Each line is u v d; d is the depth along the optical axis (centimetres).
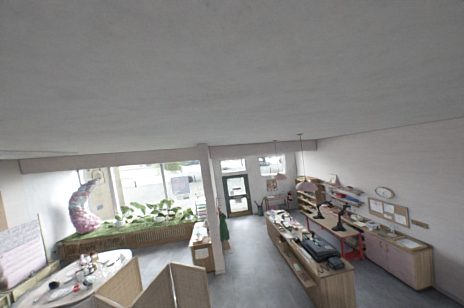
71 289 201.9
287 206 546.9
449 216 193.8
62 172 382.9
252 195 521.5
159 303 131.8
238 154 383.5
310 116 106.9
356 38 31.6
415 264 209.9
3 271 252.6
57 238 350.1
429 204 210.9
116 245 381.9
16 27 23.4
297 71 43.2
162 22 24.4
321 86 55.3
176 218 428.8
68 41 26.7
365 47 34.8
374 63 42.1
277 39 30.1
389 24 28.5
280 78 46.6
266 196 527.3
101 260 257.5
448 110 125.5
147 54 31.5
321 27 27.9
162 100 56.9
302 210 506.6
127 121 82.8
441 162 194.0
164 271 141.4
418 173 217.7
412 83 59.2
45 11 21.3
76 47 28.2
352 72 46.3
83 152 262.8
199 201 337.0
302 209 513.7
